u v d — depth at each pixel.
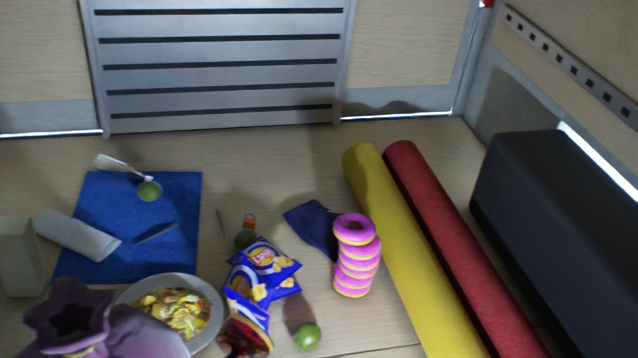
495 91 2.035
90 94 1.888
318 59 1.959
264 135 2.059
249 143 2.012
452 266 1.472
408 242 1.487
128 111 1.926
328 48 1.943
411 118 2.236
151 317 1.041
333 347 1.363
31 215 1.639
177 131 2.036
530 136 1.617
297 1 1.817
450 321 1.290
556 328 1.401
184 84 1.909
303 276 1.535
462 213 1.797
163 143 1.971
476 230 1.738
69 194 1.723
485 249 1.675
